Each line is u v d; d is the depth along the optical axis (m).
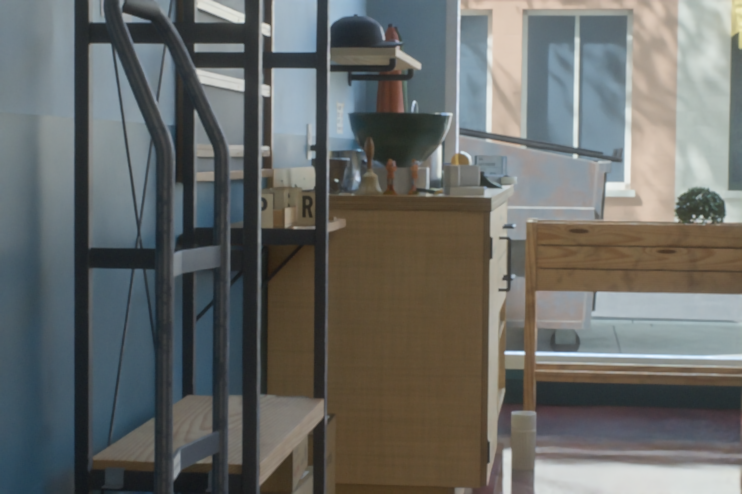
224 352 2.550
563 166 8.297
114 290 3.100
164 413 2.213
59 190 2.753
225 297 2.545
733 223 6.708
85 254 2.715
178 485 2.728
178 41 2.516
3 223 2.481
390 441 4.670
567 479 5.311
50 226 2.708
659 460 5.657
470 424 4.642
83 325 2.721
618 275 6.499
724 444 5.983
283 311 4.685
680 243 6.465
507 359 6.936
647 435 6.160
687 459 5.681
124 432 3.187
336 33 5.618
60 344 2.772
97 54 2.963
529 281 6.533
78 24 2.696
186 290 3.491
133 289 3.237
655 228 6.473
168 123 3.501
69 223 2.812
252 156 2.675
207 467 2.739
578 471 5.447
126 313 3.041
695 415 6.646
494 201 4.757
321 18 3.429
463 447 4.648
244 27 2.667
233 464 2.735
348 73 6.354
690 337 9.503
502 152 8.327
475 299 4.622
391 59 5.682
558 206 8.310
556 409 6.768
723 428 6.335
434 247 4.627
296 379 4.691
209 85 3.810
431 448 4.658
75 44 2.698
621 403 6.878
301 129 5.264
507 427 6.311
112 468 2.737
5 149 2.485
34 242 2.627
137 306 3.270
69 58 2.797
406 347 4.651
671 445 5.952
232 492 2.718
